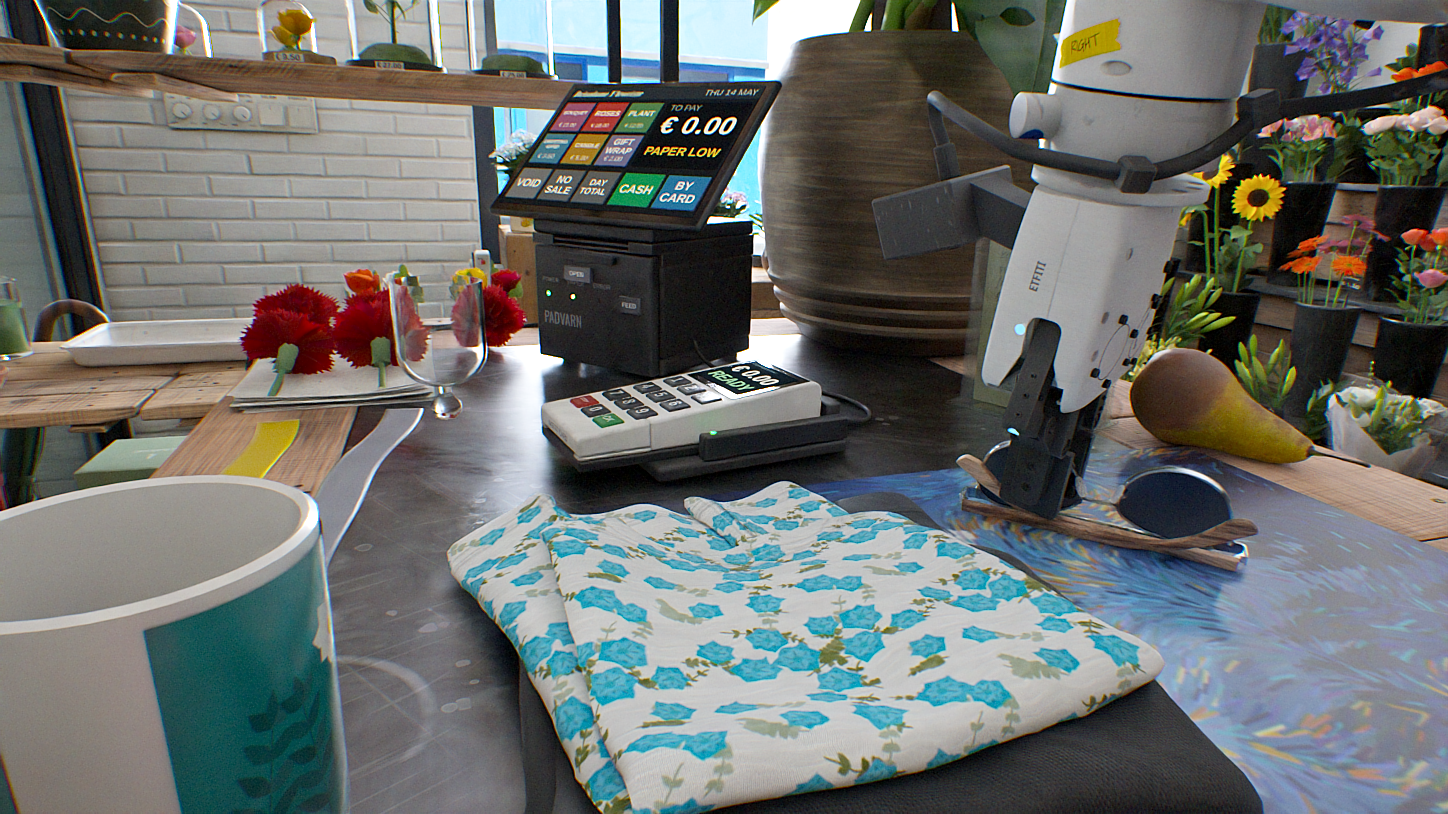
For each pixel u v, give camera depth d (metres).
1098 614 0.363
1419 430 1.969
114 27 0.908
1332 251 2.625
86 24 0.897
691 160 0.680
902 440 0.587
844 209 0.769
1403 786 0.266
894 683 0.260
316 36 2.356
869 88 0.732
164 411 0.930
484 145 2.606
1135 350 0.417
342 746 0.229
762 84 0.699
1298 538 0.447
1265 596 0.383
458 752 0.268
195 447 0.525
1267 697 0.309
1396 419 1.963
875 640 0.285
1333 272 3.028
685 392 0.533
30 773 0.169
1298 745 0.283
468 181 2.603
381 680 0.302
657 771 0.201
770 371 0.568
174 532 0.234
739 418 0.519
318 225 2.491
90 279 2.273
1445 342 2.269
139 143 2.286
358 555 0.394
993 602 0.303
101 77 0.960
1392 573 0.411
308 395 0.612
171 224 2.364
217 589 0.178
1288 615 0.367
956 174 0.433
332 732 0.220
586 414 0.504
